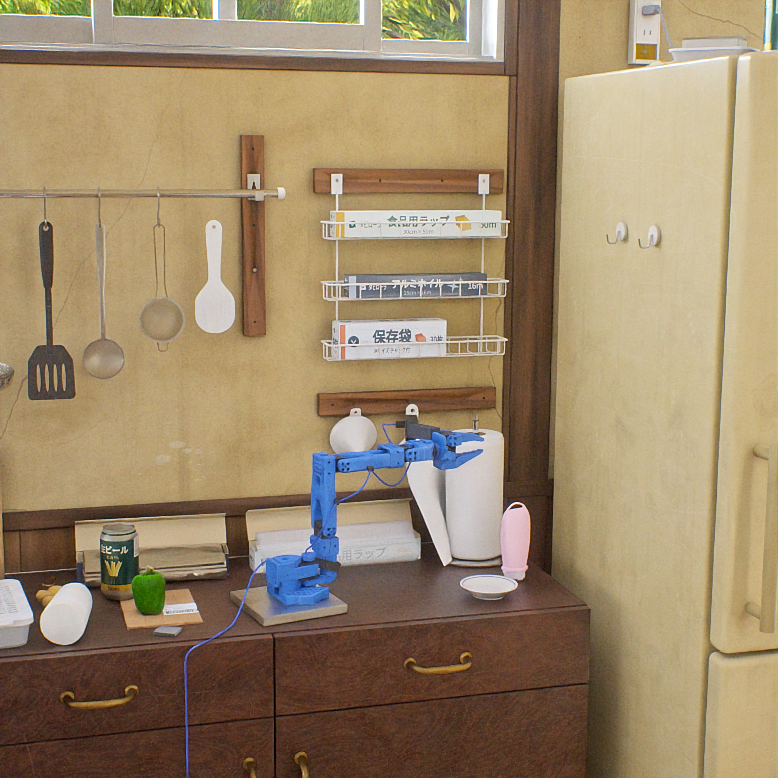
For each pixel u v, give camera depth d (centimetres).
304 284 259.8
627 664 244.5
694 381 216.3
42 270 239.1
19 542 253.0
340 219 251.5
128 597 236.7
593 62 268.6
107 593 235.9
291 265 258.5
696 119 212.4
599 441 252.5
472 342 271.2
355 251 261.5
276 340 260.1
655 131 225.9
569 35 266.3
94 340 244.1
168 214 250.6
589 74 268.8
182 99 248.0
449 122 262.5
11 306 245.6
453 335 269.8
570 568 268.2
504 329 272.3
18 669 209.8
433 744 231.6
